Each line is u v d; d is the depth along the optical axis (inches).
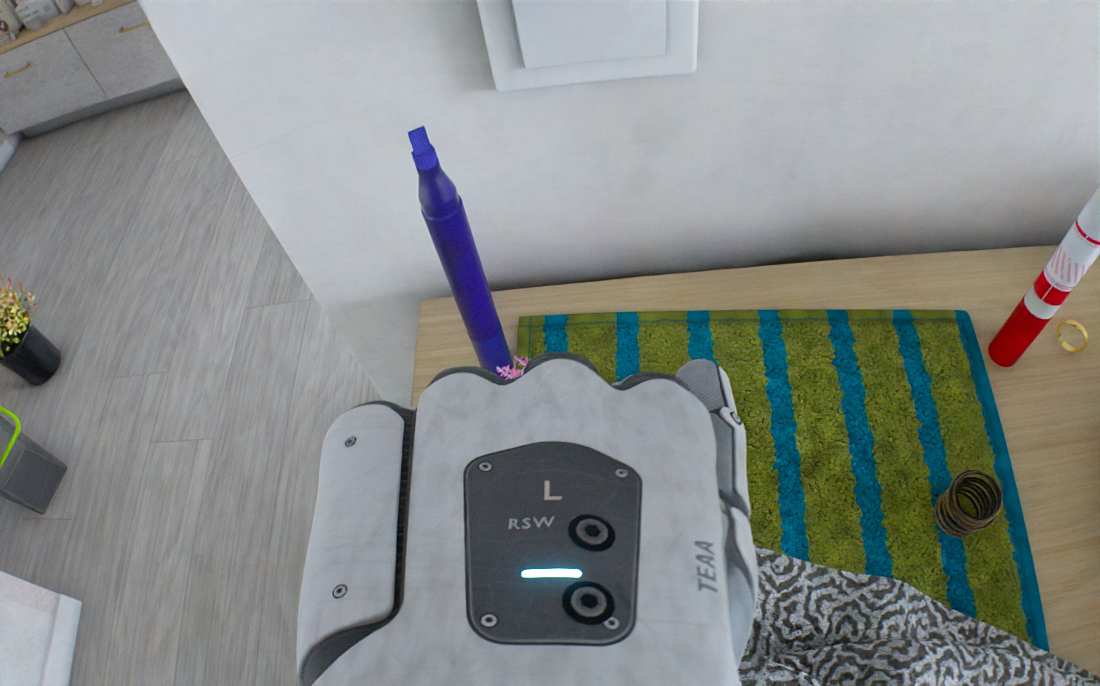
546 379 5.12
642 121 10.84
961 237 13.50
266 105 10.00
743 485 5.76
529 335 12.92
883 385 11.48
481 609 3.35
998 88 9.99
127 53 80.51
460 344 13.19
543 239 13.28
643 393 5.16
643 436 4.74
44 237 75.54
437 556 3.66
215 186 74.72
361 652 3.13
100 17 74.72
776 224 13.12
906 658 7.92
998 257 12.93
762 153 11.49
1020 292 12.39
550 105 10.49
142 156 81.54
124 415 57.72
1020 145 11.11
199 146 80.24
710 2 8.91
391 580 3.57
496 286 14.49
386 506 4.03
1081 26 8.69
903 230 13.30
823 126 10.93
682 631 3.32
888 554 9.85
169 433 56.01
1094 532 9.54
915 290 12.71
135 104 90.49
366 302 14.72
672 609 3.44
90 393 59.75
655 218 12.89
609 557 3.71
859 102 10.45
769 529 10.36
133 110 89.51
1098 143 10.90
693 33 9.02
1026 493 10.15
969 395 11.14
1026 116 10.48
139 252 70.29
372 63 9.55
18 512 52.97
